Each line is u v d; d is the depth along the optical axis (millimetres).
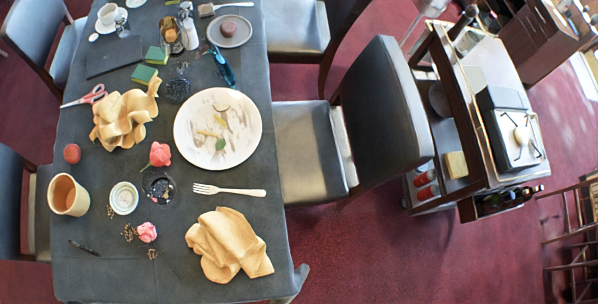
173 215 825
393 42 944
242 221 810
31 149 1442
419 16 1604
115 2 1028
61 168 789
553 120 2416
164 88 942
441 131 1431
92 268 721
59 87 1206
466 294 1662
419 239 1728
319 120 1307
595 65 3168
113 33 977
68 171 792
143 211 811
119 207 789
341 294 1552
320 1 1572
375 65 975
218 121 920
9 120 1449
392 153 930
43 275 1233
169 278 766
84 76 901
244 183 893
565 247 1917
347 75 1162
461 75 1139
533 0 1657
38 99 1550
